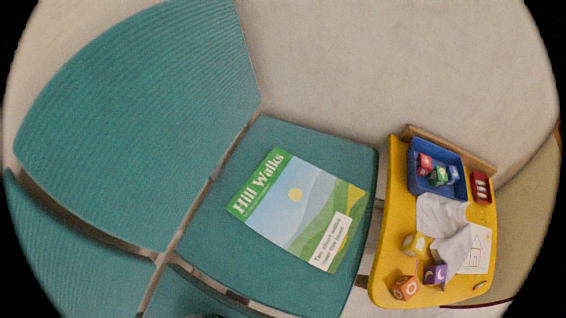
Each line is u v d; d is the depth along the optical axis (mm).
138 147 196
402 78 306
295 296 249
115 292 116
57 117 71
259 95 485
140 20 141
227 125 385
